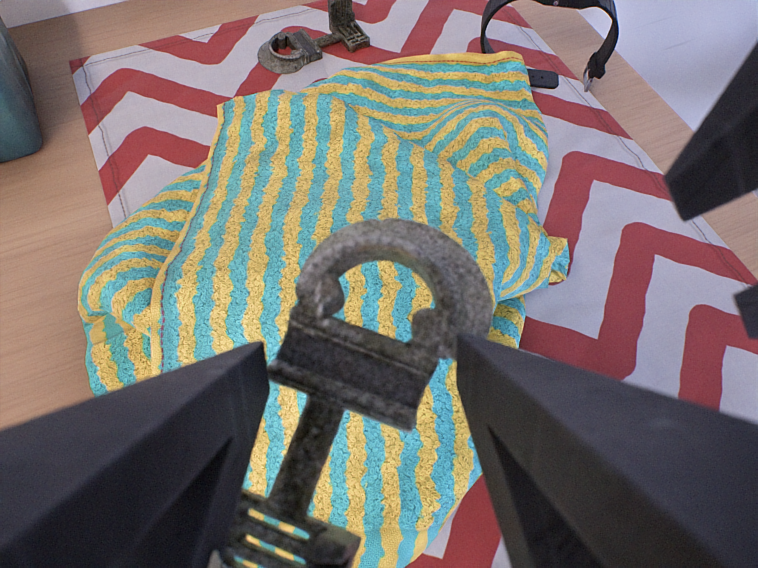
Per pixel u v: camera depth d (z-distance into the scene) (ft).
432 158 0.980
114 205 1.075
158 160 1.133
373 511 0.755
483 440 0.284
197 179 1.023
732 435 0.167
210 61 1.281
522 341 0.961
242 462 0.289
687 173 0.254
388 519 0.747
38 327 0.949
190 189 1.007
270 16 1.365
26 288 0.985
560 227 1.081
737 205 1.125
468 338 0.308
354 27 1.336
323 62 1.290
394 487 0.761
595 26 2.127
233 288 0.799
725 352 0.962
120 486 0.174
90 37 1.314
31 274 0.999
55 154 1.136
